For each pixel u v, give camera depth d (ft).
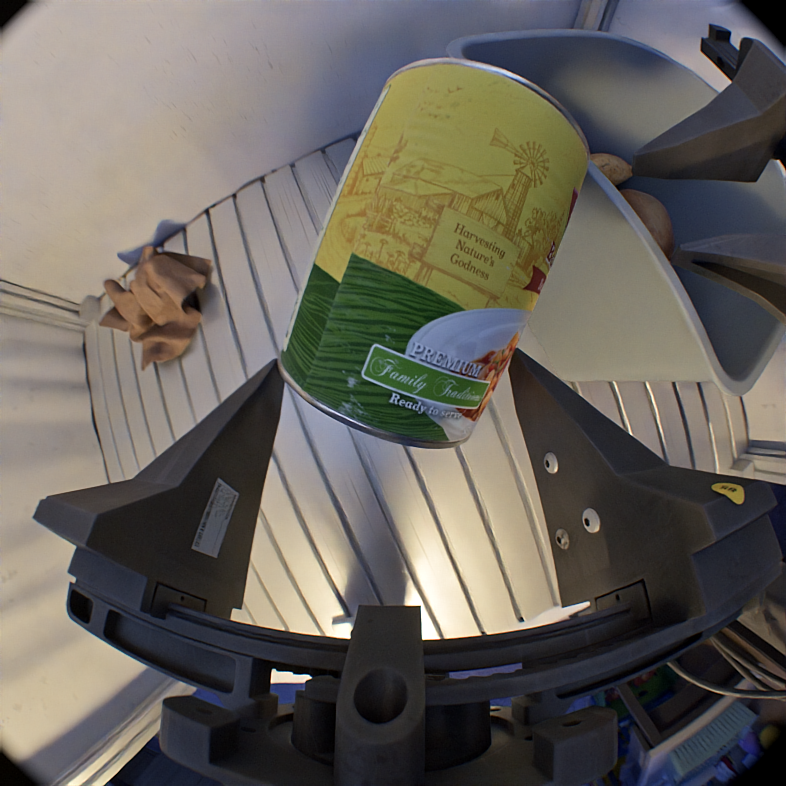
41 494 0.936
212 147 1.073
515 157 0.180
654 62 0.375
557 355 1.055
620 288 0.506
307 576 1.256
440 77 0.167
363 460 1.292
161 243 3.213
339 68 0.911
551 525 0.253
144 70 0.511
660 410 1.089
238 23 0.516
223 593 0.220
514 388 0.319
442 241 0.205
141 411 1.424
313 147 1.351
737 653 0.249
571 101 0.665
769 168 0.296
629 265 0.440
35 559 0.735
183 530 0.184
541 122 0.168
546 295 0.873
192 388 1.378
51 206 0.748
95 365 1.509
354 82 1.012
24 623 0.482
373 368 0.241
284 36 0.656
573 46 0.420
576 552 0.209
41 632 0.545
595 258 0.532
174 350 1.385
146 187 1.055
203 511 0.209
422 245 0.208
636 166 0.191
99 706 0.544
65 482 1.126
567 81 0.567
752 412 0.935
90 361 1.521
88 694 0.546
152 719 0.705
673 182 0.776
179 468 0.198
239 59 0.680
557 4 0.558
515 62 0.482
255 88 0.854
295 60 0.794
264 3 0.471
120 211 1.095
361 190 0.221
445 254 0.209
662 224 0.822
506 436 1.189
